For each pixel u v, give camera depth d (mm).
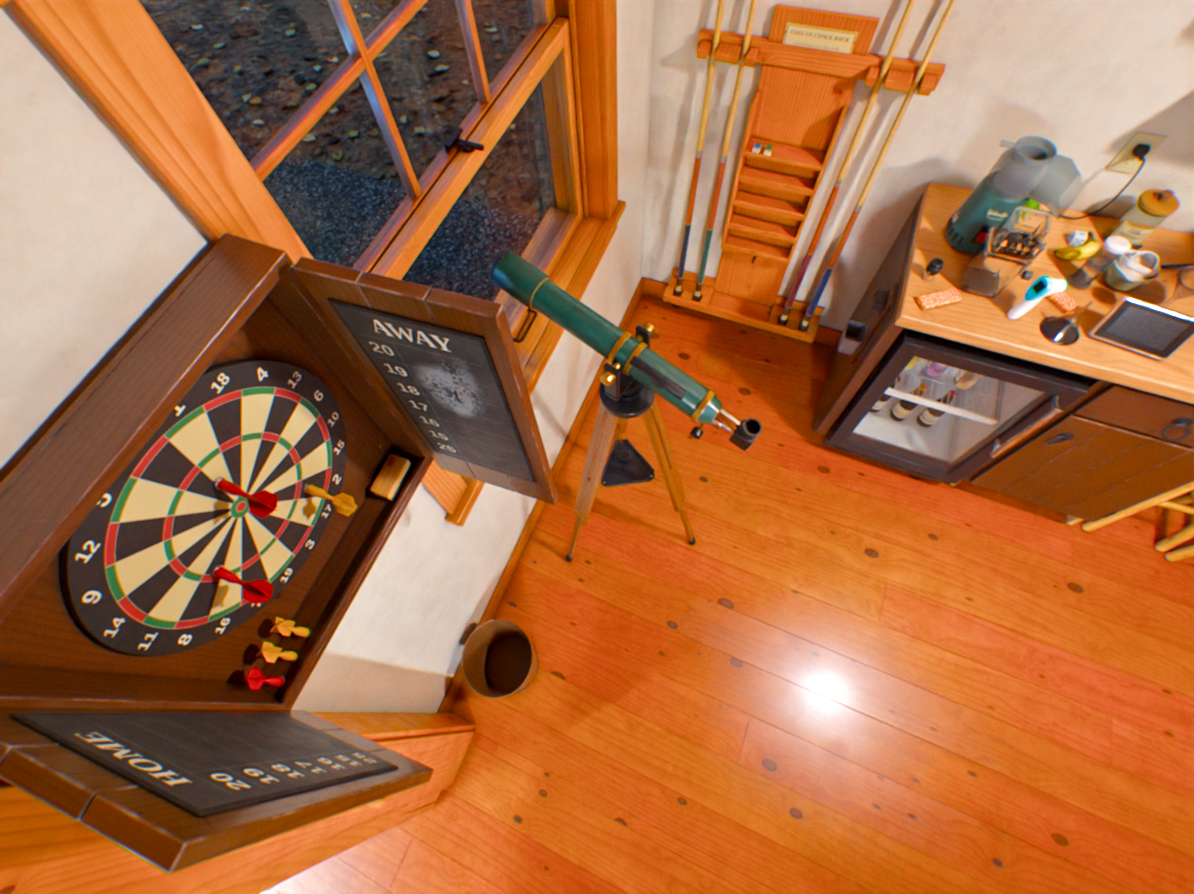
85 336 552
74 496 493
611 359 1280
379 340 672
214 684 815
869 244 2129
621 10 1510
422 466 1062
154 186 566
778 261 2261
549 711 2052
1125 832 1763
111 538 596
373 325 642
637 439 2519
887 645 2058
